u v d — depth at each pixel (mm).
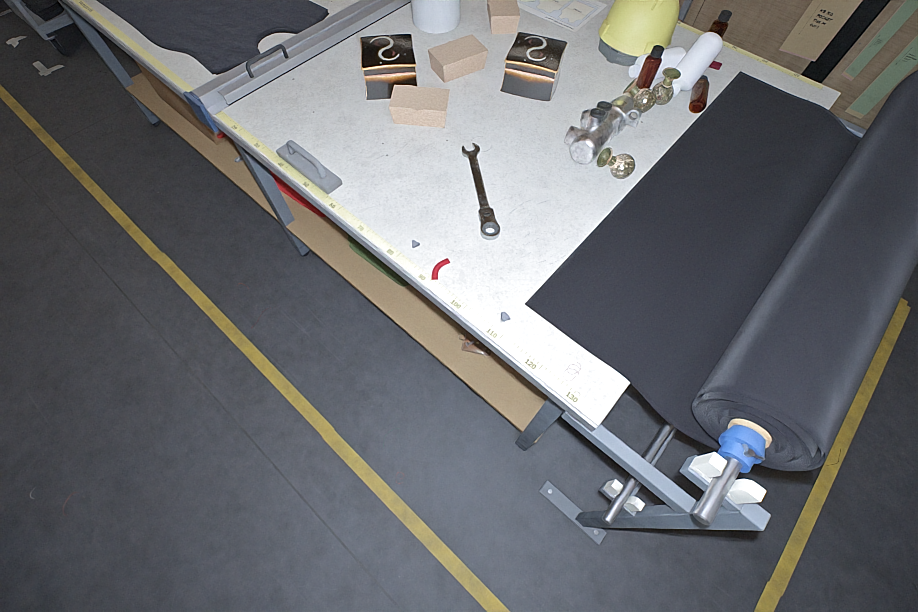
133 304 1860
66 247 1992
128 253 1982
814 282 706
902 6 1945
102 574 1402
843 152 1158
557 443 1620
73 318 1825
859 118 2405
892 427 1670
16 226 2042
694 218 1008
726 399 640
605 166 1083
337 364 1750
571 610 1379
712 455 614
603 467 1583
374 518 1492
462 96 1198
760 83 1246
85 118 2393
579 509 1509
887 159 840
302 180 1043
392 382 1719
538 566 1434
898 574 1441
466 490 1539
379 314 1859
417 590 1397
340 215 996
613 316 884
